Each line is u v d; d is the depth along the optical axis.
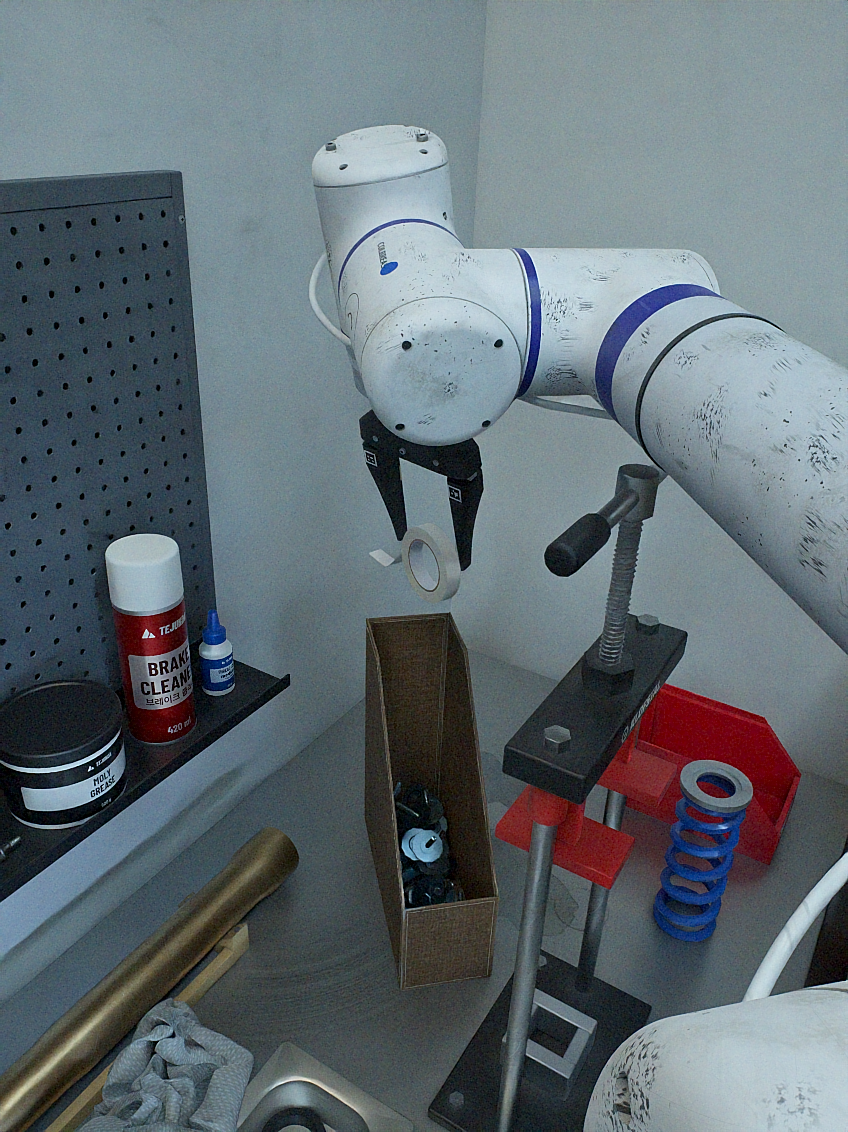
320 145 0.990
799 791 1.260
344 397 1.160
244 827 1.161
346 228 0.648
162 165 0.819
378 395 0.558
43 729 0.772
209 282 0.907
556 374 0.610
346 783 1.241
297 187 0.978
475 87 1.221
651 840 1.167
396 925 0.953
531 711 1.400
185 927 0.939
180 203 0.820
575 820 0.668
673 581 1.366
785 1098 0.126
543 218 1.259
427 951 0.939
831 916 1.443
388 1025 0.924
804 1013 0.148
